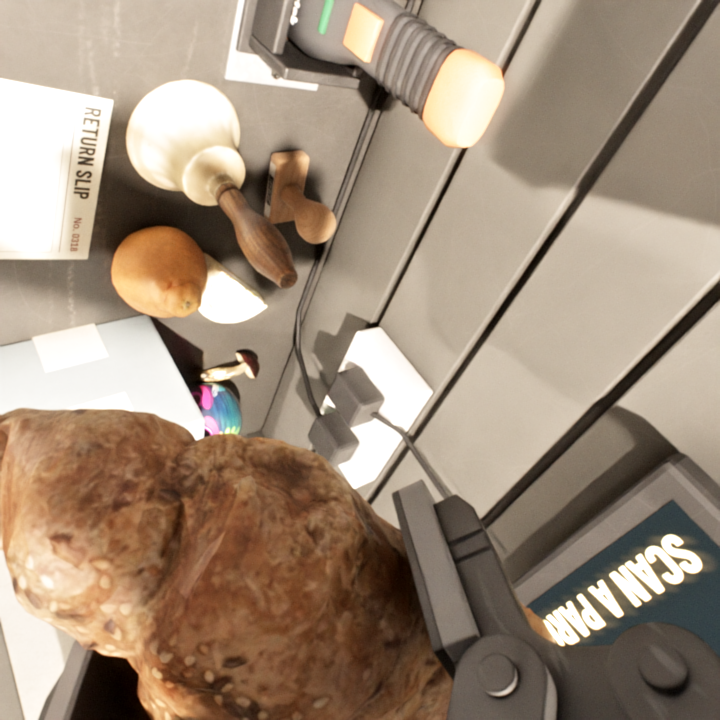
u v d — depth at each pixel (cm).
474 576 9.0
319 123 45.0
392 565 10.8
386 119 46.7
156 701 9.7
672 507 29.5
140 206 41.6
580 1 32.5
